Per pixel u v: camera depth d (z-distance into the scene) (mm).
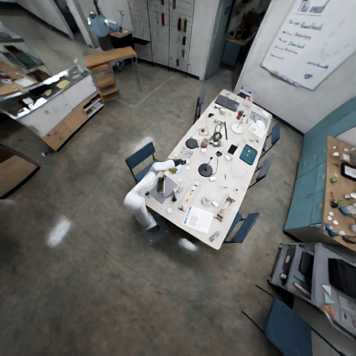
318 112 2552
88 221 2084
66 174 2367
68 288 1661
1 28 2765
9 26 4501
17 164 1995
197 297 1760
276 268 1796
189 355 1476
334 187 1608
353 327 1135
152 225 1442
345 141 1980
